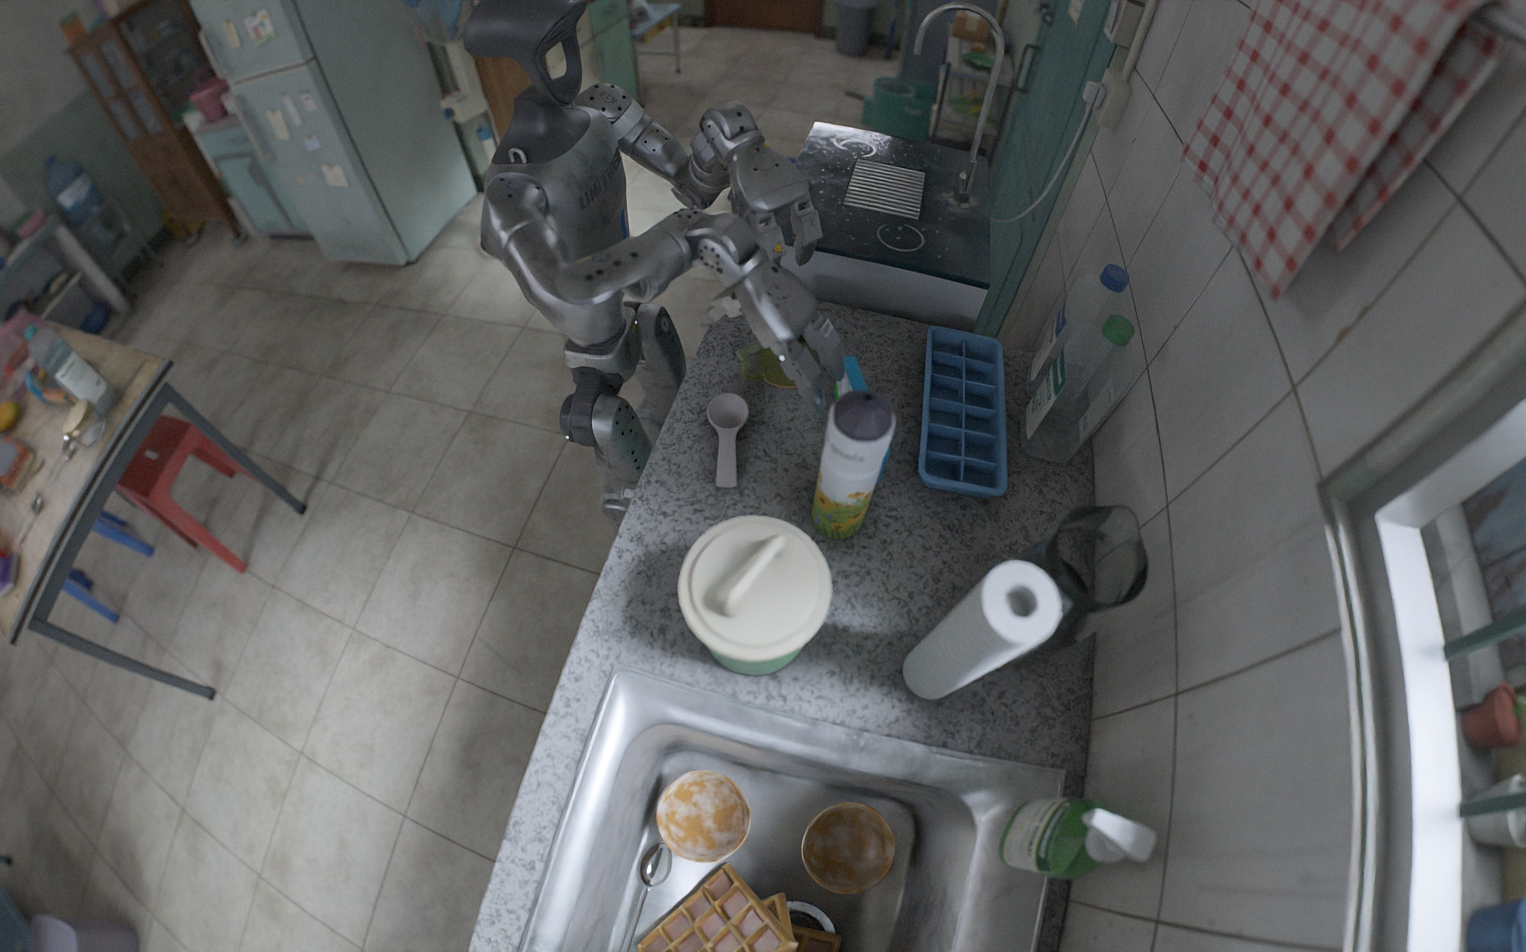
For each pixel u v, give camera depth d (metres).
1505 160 0.136
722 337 0.833
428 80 1.847
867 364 0.812
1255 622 0.349
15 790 0.915
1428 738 0.192
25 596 0.634
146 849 0.973
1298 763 0.260
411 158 1.940
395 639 1.405
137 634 1.316
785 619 0.483
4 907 0.620
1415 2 0.134
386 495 1.631
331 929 0.991
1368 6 0.170
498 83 2.085
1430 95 0.164
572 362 0.930
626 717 0.565
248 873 1.019
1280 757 0.279
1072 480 0.723
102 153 1.849
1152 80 0.641
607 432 0.933
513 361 1.907
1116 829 0.325
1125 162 0.741
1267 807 0.273
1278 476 0.356
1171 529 0.505
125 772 1.076
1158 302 0.607
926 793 0.572
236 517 1.568
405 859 1.117
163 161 1.898
